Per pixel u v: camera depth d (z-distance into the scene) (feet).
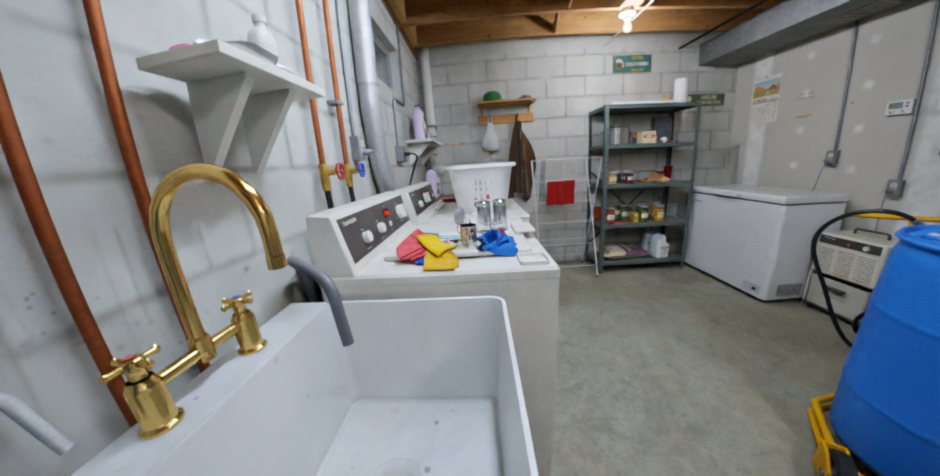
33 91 0.904
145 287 1.307
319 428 1.925
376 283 2.369
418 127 6.876
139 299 1.275
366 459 1.913
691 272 8.558
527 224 3.371
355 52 3.906
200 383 1.382
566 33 7.425
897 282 2.357
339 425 2.174
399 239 3.588
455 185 4.859
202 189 1.662
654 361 4.961
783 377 4.186
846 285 5.172
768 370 4.376
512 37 7.556
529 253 2.553
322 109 3.154
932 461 2.043
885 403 2.367
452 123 9.325
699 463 3.130
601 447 3.509
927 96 4.295
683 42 8.266
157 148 1.391
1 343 0.806
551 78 8.798
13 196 0.857
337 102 3.237
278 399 1.596
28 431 0.790
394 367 2.386
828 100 5.961
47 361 0.921
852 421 2.680
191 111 1.589
